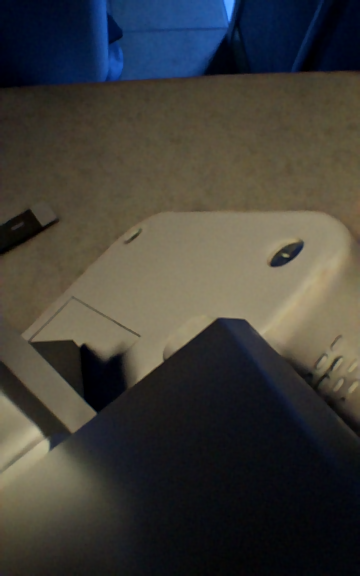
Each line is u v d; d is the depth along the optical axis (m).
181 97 0.264
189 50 1.338
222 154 0.255
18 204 0.237
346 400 0.066
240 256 0.078
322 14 0.657
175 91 0.265
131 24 1.349
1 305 0.221
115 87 0.263
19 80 1.116
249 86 0.270
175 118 0.259
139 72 1.300
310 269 0.063
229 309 0.068
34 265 0.228
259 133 0.261
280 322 0.060
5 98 0.254
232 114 0.263
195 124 0.259
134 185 0.245
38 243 0.231
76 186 0.242
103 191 0.243
